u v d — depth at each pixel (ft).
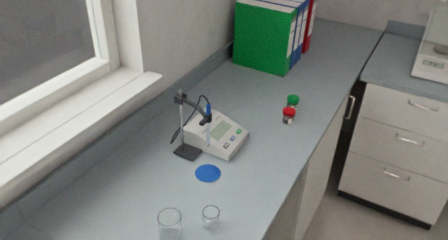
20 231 3.734
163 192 4.195
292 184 4.359
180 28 5.308
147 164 4.544
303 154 4.784
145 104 5.086
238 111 5.498
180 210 4.001
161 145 4.832
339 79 6.341
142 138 4.932
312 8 6.595
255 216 3.969
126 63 4.938
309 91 6.006
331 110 5.597
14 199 3.723
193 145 4.768
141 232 3.767
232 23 6.662
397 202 7.408
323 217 7.827
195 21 5.593
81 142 4.286
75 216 3.900
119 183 4.284
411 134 6.603
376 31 8.009
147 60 4.875
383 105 6.588
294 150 4.840
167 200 4.105
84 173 4.386
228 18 6.475
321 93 5.969
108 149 4.627
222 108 5.546
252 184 4.335
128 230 3.781
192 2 5.379
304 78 6.333
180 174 4.426
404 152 6.829
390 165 7.089
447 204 8.229
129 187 4.240
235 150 4.704
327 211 7.957
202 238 3.732
